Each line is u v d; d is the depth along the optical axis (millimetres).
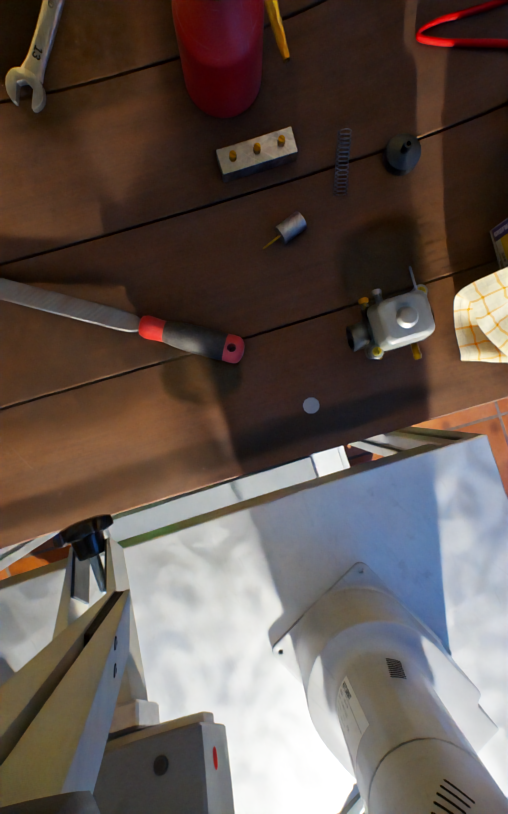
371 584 458
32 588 460
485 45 455
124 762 216
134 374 459
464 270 465
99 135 456
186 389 460
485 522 463
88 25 454
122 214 457
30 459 460
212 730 234
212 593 461
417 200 460
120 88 455
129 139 456
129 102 456
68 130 455
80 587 292
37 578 459
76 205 457
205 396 460
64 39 454
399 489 461
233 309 460
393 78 458
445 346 462
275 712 464
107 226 457
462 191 460
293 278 460
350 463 1367
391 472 461
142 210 457
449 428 1370
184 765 211
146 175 457
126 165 456
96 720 112
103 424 460
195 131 457
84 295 457
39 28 448
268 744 464
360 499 461
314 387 462
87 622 146
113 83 455
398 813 264
